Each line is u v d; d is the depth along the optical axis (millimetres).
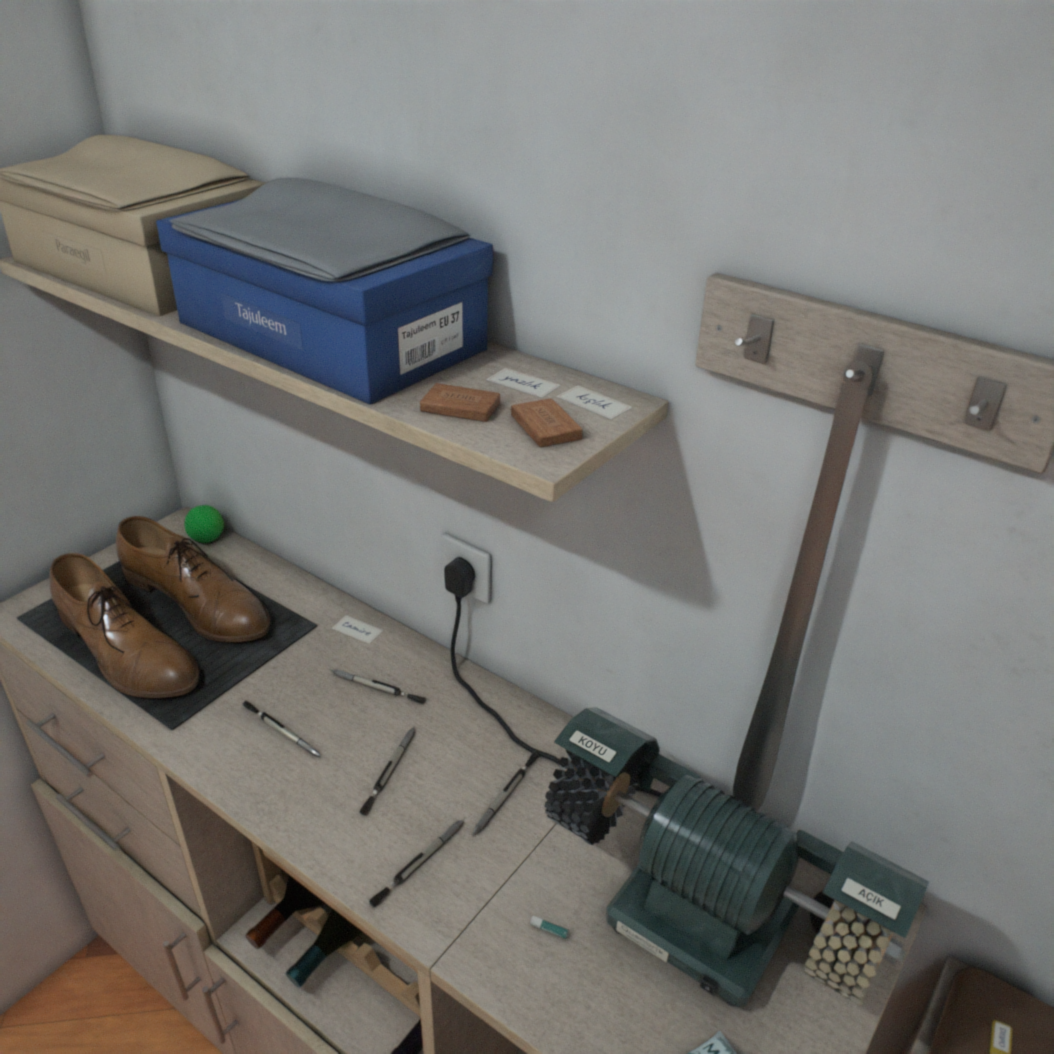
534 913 1028
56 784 1572
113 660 1282
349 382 925
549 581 1186
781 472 911
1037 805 904
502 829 1120
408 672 1340
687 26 770
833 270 790
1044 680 841
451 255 938
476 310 998
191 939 1421
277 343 974
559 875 1069
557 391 959
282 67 1063
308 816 1126
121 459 1552
